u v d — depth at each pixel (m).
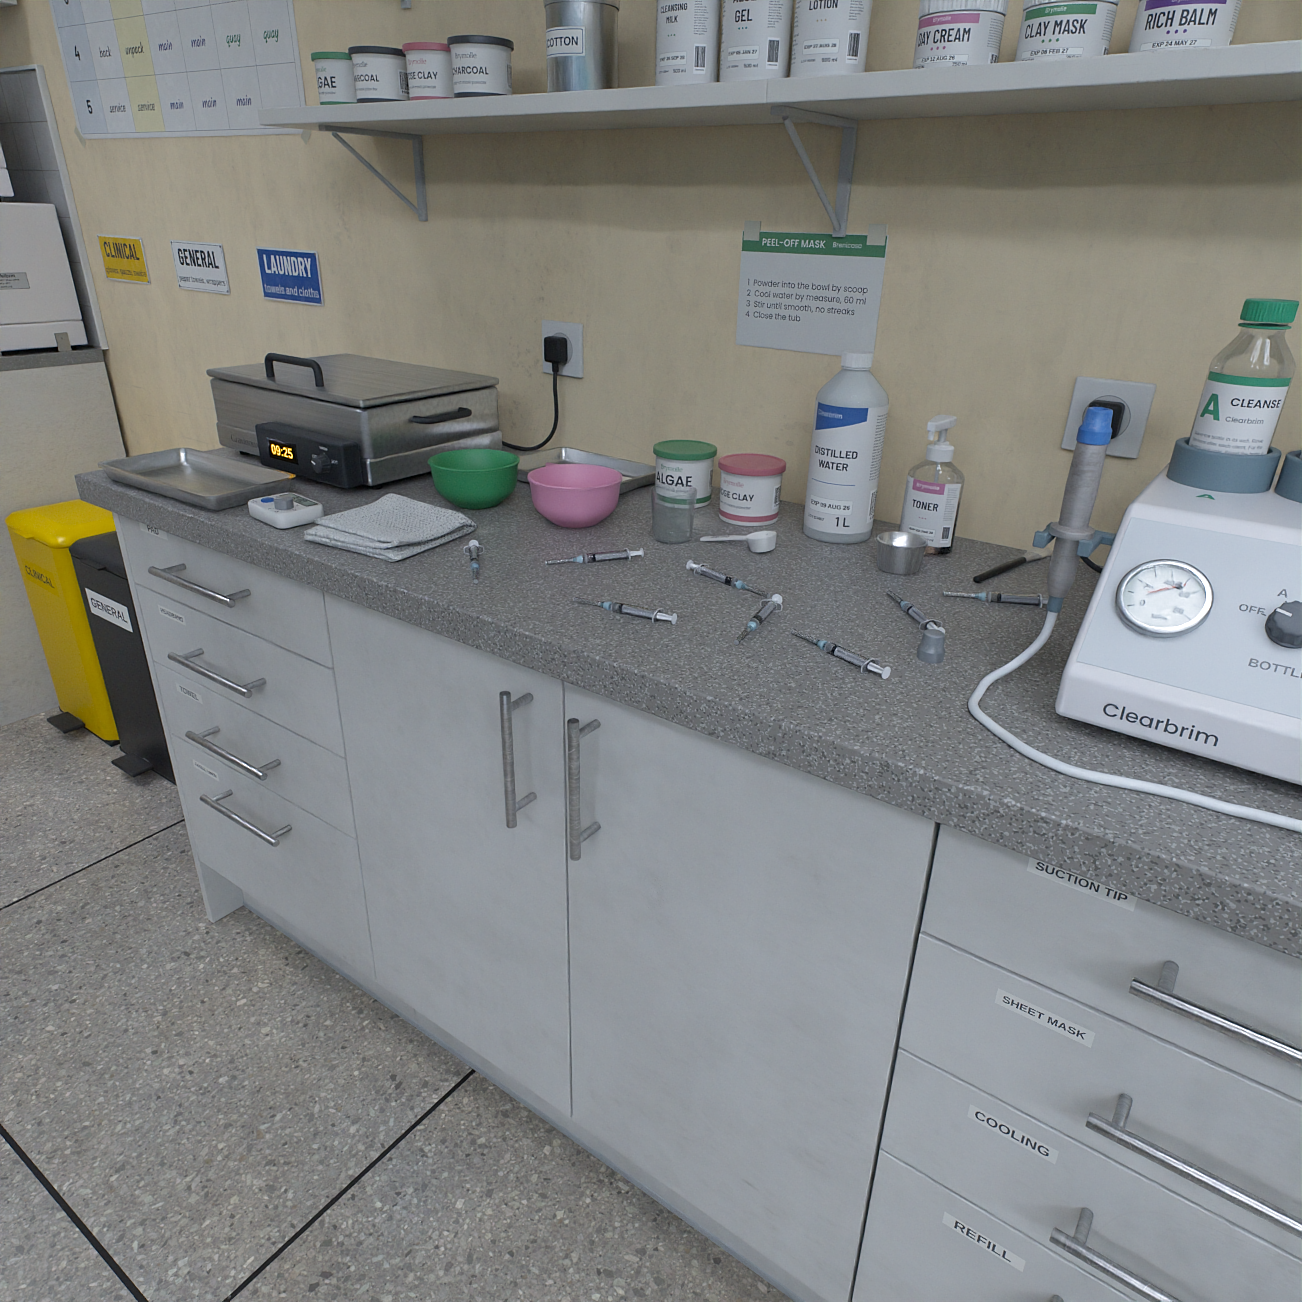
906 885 0.786
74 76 2.055
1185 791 0.662
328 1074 1.475
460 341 1.641
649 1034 1.073
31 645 2.423
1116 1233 0.780
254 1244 1.237
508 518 1.236
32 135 2.225
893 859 0.785
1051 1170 0.798
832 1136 0.947
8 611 2.358
